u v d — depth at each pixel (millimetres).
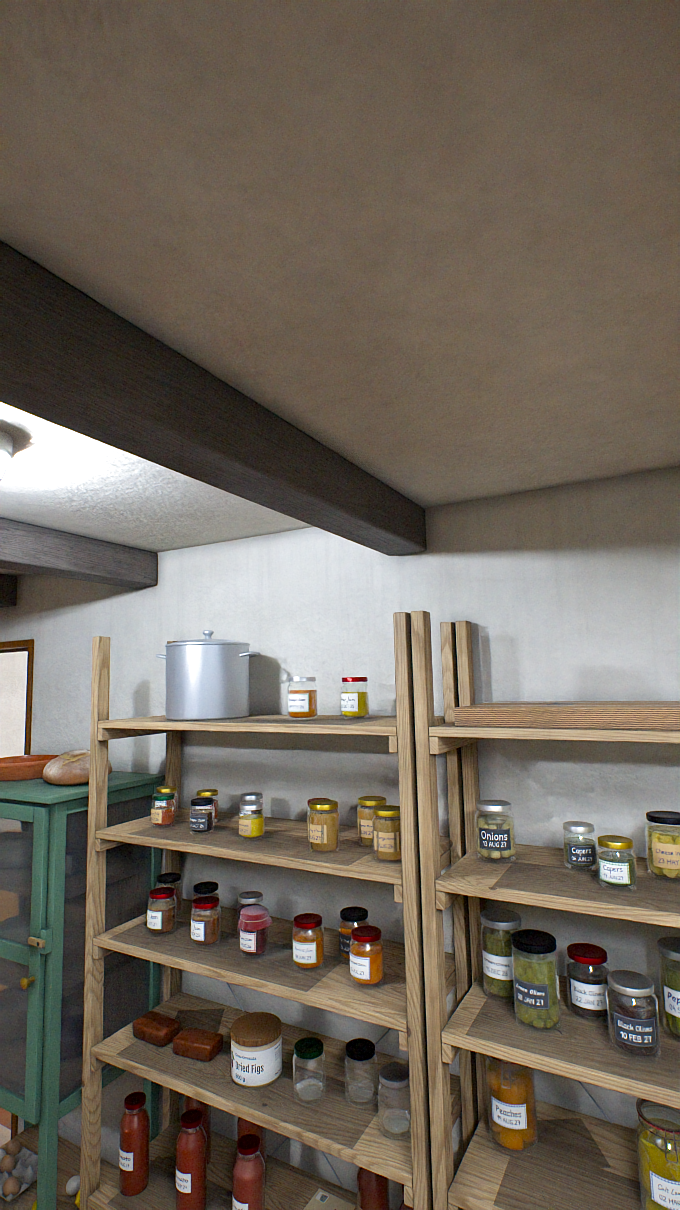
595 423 1134
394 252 666
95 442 1168
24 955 1671
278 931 1674
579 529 1474
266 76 469
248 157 541
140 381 784
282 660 1862
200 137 520
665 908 1043
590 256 680
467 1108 1427
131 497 1517
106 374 736
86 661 2296
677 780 1328
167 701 1697
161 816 1702
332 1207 1540
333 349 859
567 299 757
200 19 427
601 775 1402
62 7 418
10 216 602
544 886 1165
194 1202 1520
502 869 1273
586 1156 1227
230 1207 1549
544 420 1115
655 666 1368
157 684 2108
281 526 1837
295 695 1533
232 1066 1485
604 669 1419
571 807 1427
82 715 2280
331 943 1590
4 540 1664
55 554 1799
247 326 798
